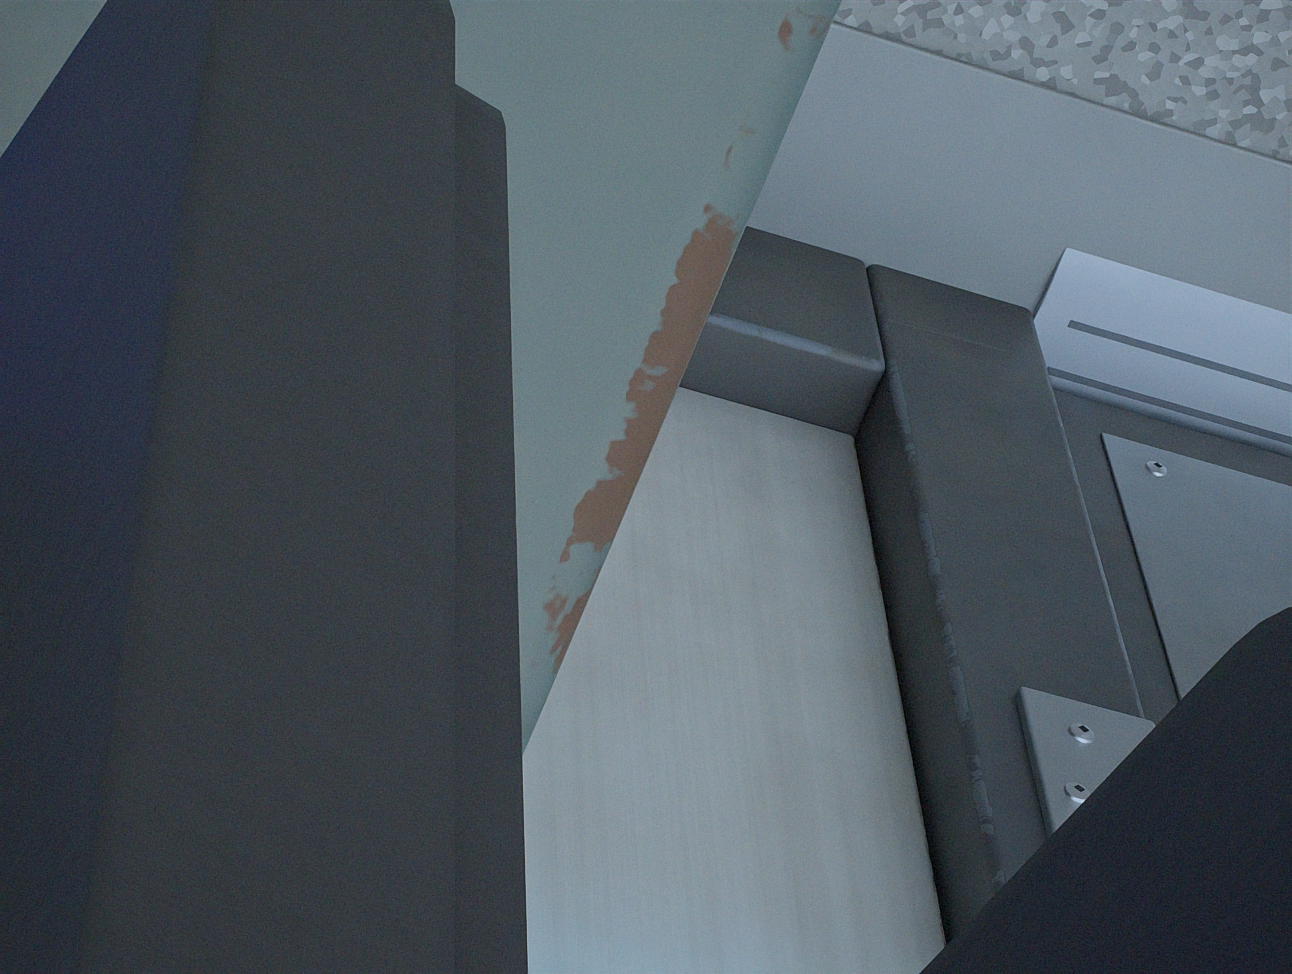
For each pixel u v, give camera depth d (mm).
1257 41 937
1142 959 76
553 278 145
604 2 138
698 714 791
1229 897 74
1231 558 930
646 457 152
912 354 927
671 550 846
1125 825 79
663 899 729
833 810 778
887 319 940
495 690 52
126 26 67
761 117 142
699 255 145
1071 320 976
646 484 868
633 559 836
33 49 138
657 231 144
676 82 140
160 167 57
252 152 57
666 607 824
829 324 925
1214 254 969
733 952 722
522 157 142
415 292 57
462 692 51
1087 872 79
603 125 141
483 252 63
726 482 882
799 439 914
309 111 60
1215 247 968
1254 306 978
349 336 54
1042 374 944
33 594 50
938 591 830
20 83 139
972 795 766
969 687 798
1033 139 947
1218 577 919
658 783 763
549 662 157
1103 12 930
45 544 51
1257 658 78
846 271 955
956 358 934
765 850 756
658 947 715
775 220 957
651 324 147
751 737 791
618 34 139
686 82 140
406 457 53
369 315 55
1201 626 894
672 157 142
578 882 724
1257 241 967
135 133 61
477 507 55
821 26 141
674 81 140
